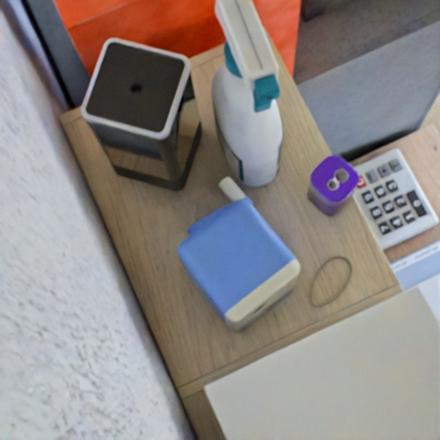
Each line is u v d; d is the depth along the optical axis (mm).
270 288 671
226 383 640
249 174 763
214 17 865
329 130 1384
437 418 627
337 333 647
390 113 1454
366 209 1506
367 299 775
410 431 625
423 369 637
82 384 330
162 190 813
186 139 745
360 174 1524
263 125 685
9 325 256
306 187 807
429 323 646
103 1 770
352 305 775
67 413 281
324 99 1223
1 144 404
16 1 1075
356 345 644
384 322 648
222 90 689
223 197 808
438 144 1567
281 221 799
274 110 697
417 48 1198
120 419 384
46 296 338
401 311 649
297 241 793
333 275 783
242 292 670
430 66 1305
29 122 570
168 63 672
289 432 629
